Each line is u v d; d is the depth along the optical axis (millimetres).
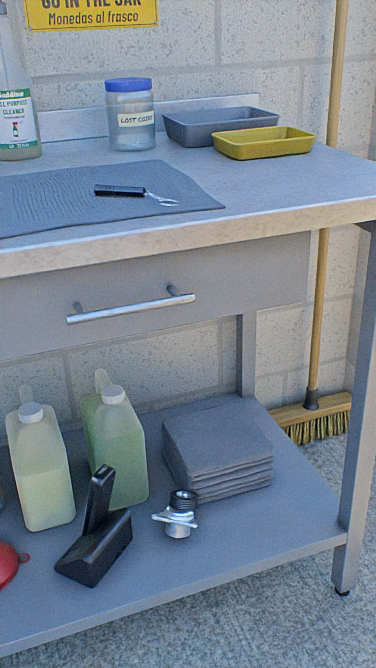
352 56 1389
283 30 1309
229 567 1148
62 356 1474
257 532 1222
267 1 1270
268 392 1755
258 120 1146
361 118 1467
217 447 1298
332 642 1223
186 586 1118
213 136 1087
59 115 1214
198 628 1260
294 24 1311
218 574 1136
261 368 1706
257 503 1292
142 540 1213
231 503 1295
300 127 1422
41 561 1175
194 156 1076
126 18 1191
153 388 1609
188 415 1402
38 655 1219
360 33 1371
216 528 1235
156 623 1273
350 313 1729
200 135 1122
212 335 1598
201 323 1570
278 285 883
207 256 821
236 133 1118
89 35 1184
